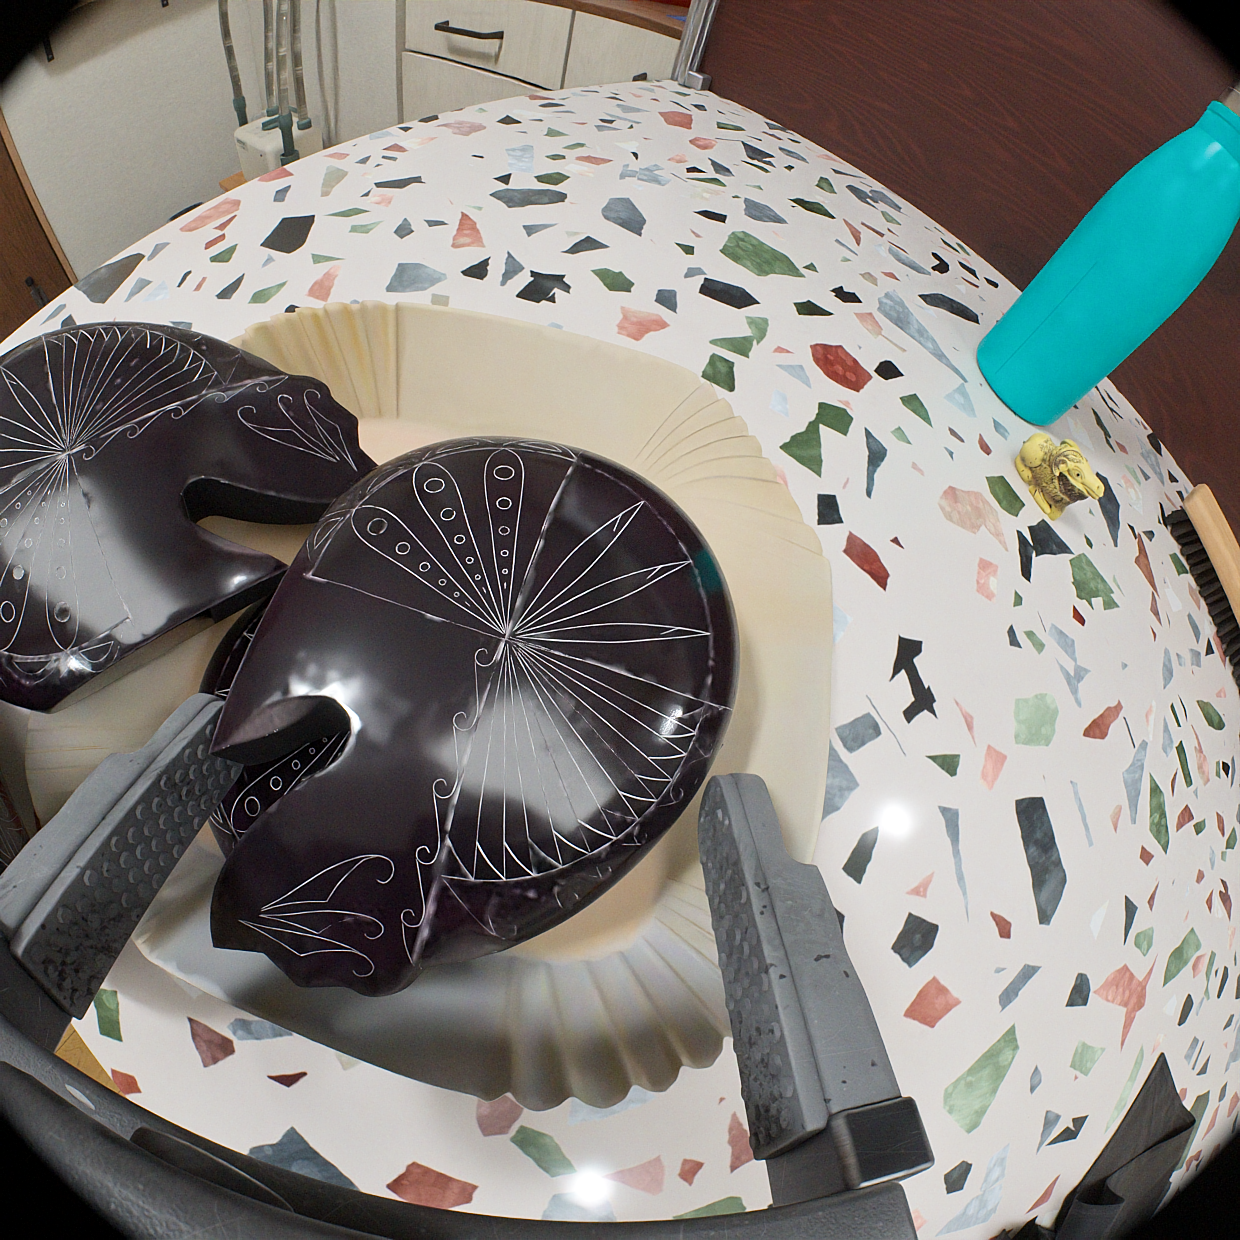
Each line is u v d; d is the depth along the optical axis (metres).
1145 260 0.155
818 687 0.148
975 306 0.320
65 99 0.481
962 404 0.260
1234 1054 0.131
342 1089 0.102
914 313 0.289
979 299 0.328
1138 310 0.176
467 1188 0.096
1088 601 0.227
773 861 0.084
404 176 0.255
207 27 0.638
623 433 0.188
